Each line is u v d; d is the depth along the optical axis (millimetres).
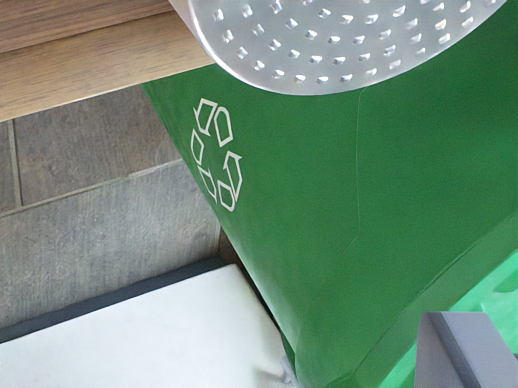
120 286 2312
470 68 1133
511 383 102
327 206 1193
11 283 2125
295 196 1234
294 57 456
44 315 2241
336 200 1184
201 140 1402
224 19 421
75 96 510
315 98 1227
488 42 1146
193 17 414
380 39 477
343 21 455
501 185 1059
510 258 1015
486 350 110
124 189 2079
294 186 1235
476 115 1103
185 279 2338
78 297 2268
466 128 1101
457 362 107
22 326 2219
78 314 2252
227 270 2319
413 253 1087
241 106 1311
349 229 1167
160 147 2038
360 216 1139
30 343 2152
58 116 1849
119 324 2203
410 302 1058
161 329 2206
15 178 1916
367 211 1133
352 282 1139
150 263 2302
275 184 1262
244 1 419
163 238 2258
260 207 1293
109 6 479
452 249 1062
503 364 107
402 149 1125
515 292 1080
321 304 1181
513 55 1131
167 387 2121
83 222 2093
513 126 1084
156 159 2058
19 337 2201
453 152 1096
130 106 1916
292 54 455
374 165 1139
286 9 434
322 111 1217
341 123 1197
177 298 2259
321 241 1199
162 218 2205
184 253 2336
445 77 1137
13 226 2003
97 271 2233
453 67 1139
